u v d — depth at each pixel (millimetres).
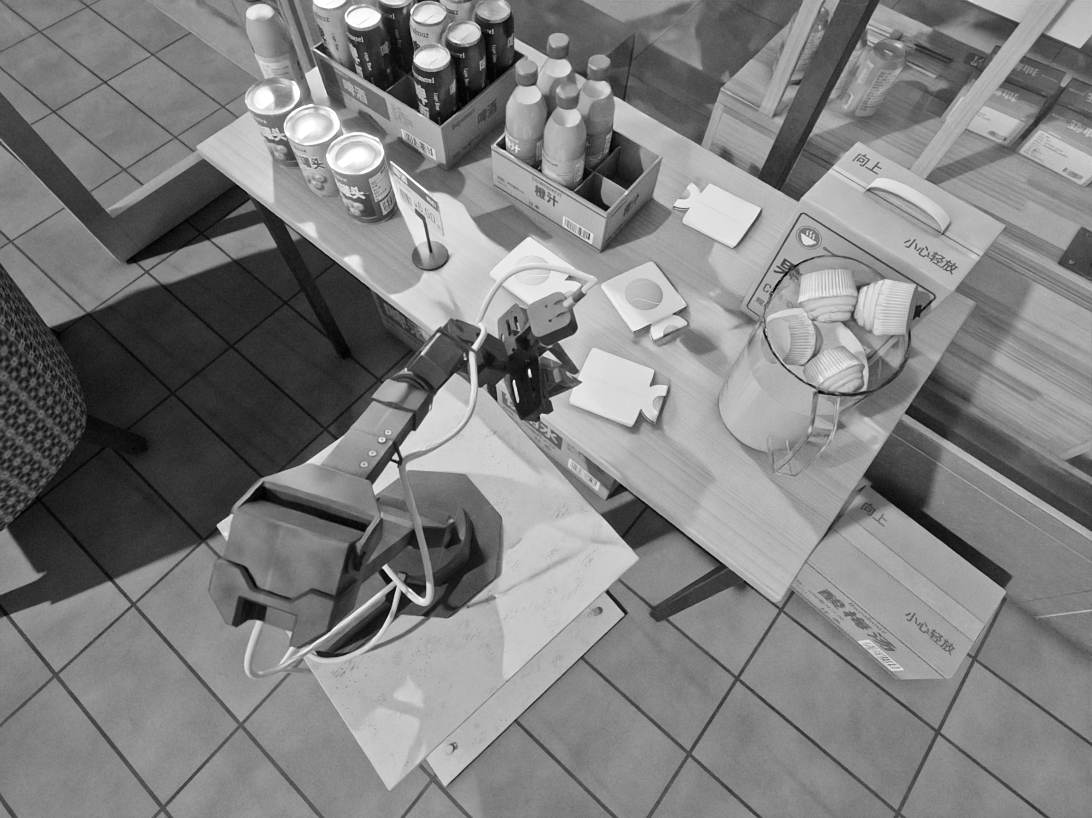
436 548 781
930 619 1290
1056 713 1403
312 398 1699
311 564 430
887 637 1319
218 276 1864
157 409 1678
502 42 1004
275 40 983
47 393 1281
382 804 1307
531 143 939
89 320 1792
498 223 1022
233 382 1716
